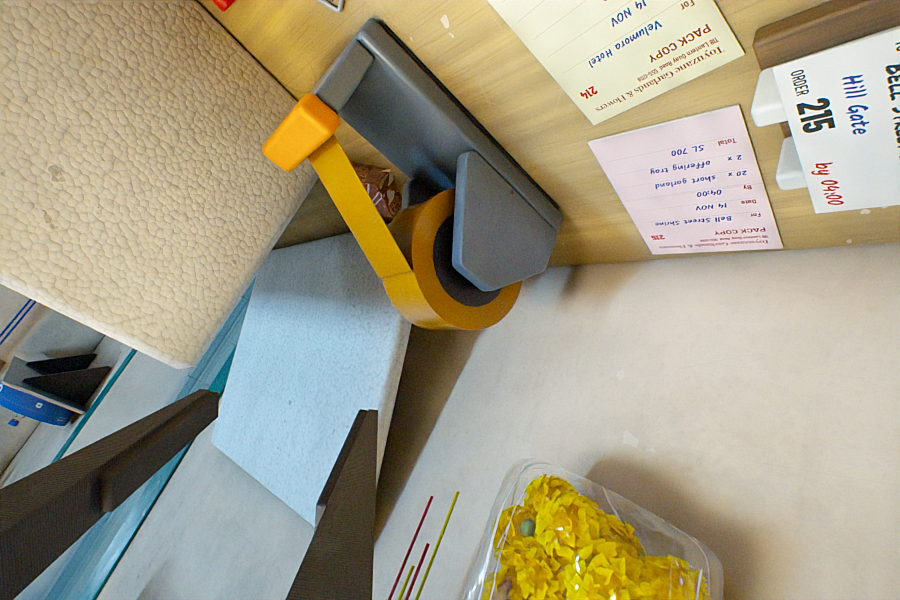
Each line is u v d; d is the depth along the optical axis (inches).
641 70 10.35
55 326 96.38
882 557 8.92
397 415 20.85
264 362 27.48
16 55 11.59
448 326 14.11
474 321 14.29
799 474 10.42
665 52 9.80
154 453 3.04
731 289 13.80
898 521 9.04
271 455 23.58
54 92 12.10
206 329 14.71
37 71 11.87
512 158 14.56
